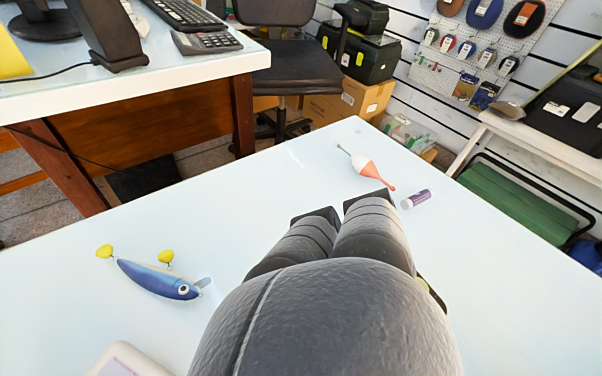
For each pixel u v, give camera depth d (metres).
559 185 1.192
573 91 0.866
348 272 0.052
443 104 1.457
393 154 0.414
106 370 0.173
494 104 1.020
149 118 0.684
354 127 0.457
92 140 0.634
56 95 0.463
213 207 0.314
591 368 0.228
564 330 0.249
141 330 0.220
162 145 0.755
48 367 0.198
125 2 0.729
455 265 0.287
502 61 1.135
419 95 1.546
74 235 0.274
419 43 1.440
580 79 0.854
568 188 1.171
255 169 0.365
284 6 1.255
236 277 0.258
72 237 0.273
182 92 0.693
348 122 0.467
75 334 0.214
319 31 1.447
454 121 1.447
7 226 1.099
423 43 1.361
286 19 1.293
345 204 0.128
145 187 0.852
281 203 0.327
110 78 0.504
